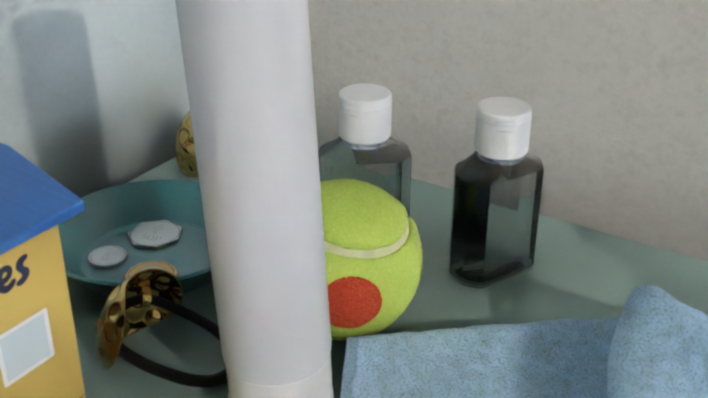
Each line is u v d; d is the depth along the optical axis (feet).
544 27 1.640
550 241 1.554
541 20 1.638
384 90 1.404
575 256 1.512
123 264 1.450
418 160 1.902
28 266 1.039
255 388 1.076
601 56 1.605
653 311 1.118
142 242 1.498
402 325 1.342
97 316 1.356
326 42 1.910
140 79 1.838
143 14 1.800
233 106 0.919
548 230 1.586
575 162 1.711
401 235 1.218
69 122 1.710
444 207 1.656
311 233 1.014
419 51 1.798
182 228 1.550
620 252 1.524
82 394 1.170
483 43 1.717
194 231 1.542
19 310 1.044
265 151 0.942
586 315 1.367
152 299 1.285
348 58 1.896
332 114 1.976
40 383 1.102
